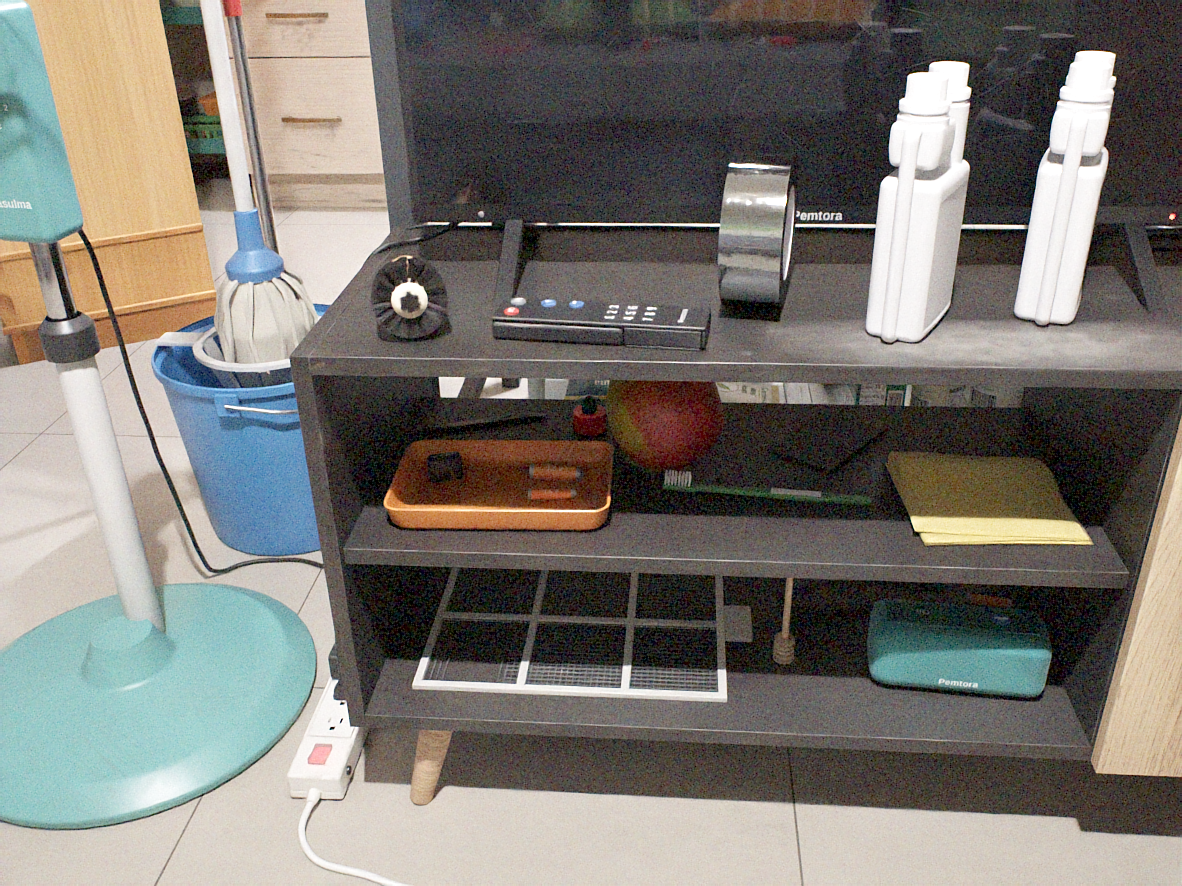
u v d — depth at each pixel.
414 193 0.980
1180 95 0.885
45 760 1.108
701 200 0.960
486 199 0.976
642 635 1.109
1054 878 0.999
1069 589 1.017
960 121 0.807
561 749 1.158
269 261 1.397
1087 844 1.033
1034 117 0.903
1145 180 0.919
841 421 1.120
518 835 1.057
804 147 0.931
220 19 1.271
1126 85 0.885
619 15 0.893
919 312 0.822
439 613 1.139
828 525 0.954
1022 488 0.984
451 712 1.015
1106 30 0.867
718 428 0.998
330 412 0.898
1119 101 0.891
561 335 0.849
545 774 1.127
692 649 1.082
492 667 1.070
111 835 1.068
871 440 1.084
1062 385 0.800
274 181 3.008
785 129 0.925
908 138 0.760
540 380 1.626
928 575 0.900
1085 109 0.786
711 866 1.019
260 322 1.402
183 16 2.949
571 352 0.838
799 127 0.923
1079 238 0.826
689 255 1.037
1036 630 0.990
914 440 1.089
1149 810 1.067
